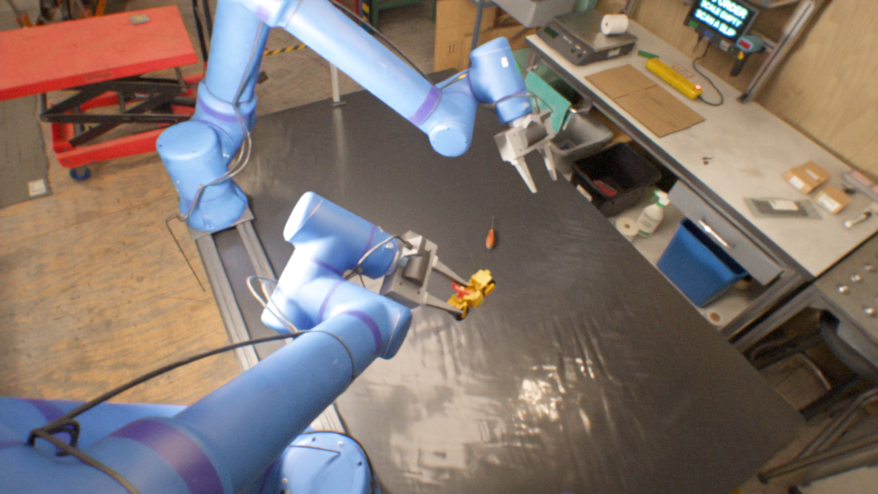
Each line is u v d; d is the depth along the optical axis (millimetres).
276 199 1581
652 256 2246
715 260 1891
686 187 1695
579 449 1167
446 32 2759
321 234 817
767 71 1859
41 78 2027
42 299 2047
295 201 1583
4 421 351
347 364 618
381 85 1018
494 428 1179
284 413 478
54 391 1811
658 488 1126
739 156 1723
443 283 1437
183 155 1210
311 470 781
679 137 1758
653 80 1997
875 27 1601
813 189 1624
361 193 1636
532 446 1161
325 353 589
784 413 1278
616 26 1994
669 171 2581
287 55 3429
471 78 1154
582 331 1380
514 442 1163
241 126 1273
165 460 340
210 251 1385
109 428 455
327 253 820
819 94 1828
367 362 685
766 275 1537
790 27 1732
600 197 2179
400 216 1588
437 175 1730
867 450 1444
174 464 342
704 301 2036
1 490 271
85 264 2180
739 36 1708
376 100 1978
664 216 2426
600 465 1147
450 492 1078
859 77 1695
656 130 1757
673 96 1920
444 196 1667
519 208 1667
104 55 2176
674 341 1389
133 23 2352
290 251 1454
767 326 1608
